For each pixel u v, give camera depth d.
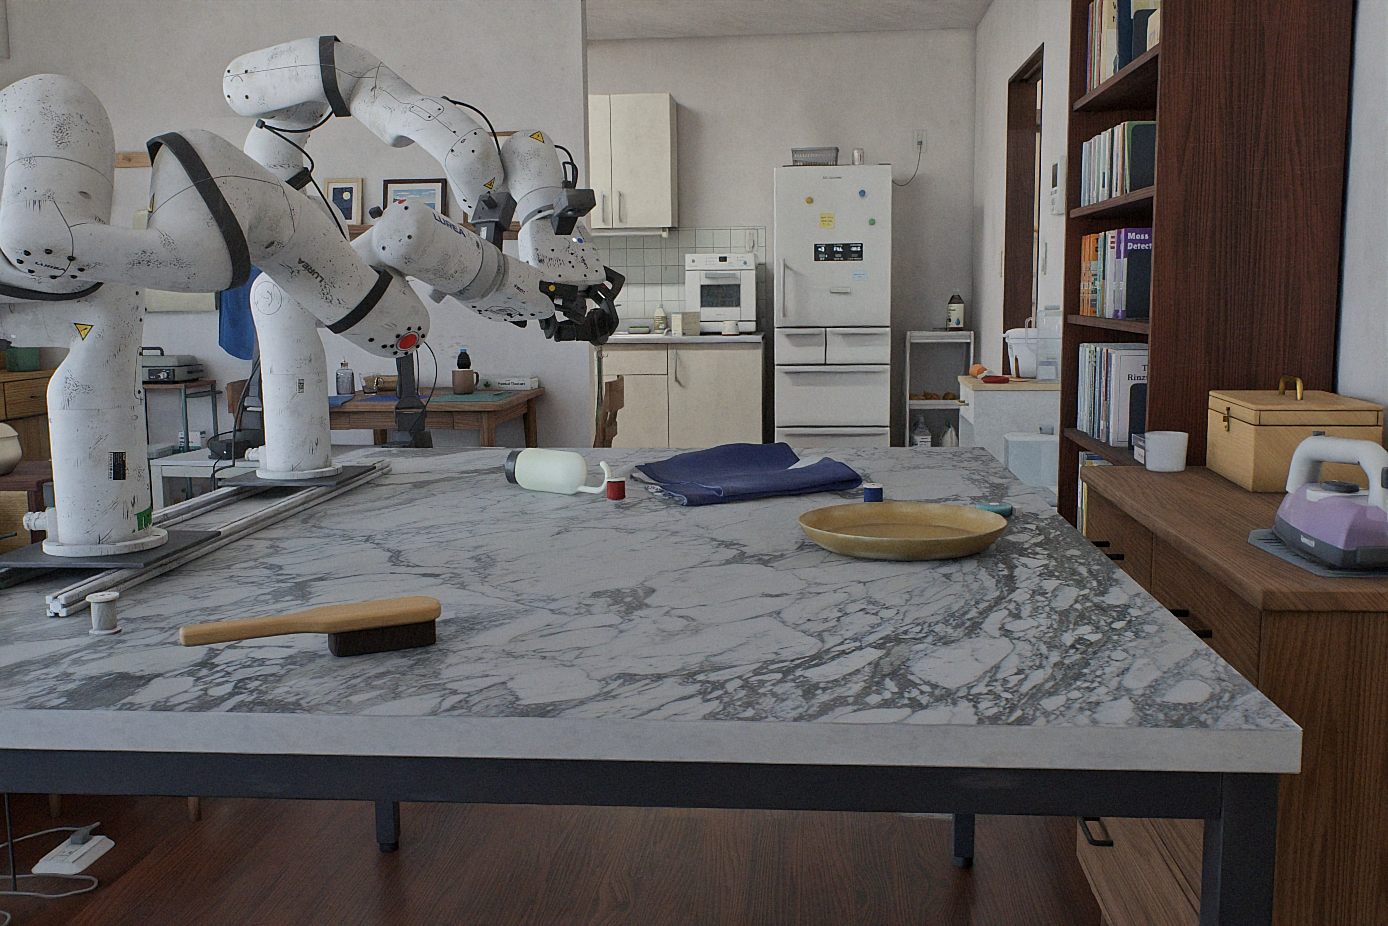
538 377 5.319
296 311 1.892
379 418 4.632
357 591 1.307
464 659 1.061
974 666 1.024
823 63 7.182
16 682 1.013
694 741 0.908
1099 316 2.728
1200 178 2.140
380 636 1.081
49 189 1.071
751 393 6.840
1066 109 4.526
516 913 2.309
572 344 5.287
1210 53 2.112
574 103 5.155
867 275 6.639
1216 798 0.892
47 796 2.875
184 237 1.107
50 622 1.197
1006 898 2.343
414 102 1.727
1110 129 2.631
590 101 6.987
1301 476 1.494
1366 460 1.355
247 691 0.983
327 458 1.962
